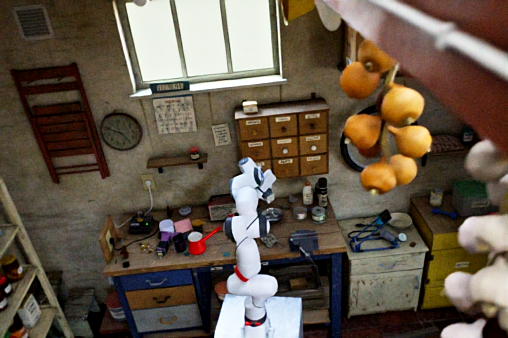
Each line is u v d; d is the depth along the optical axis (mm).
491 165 398
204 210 3040
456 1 263
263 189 2583
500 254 441
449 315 3151
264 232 2047
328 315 3002
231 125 2802
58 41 2478
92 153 2814
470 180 2969
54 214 3078
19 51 2494
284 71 2639
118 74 2593
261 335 2242
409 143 739
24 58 2516
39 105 2664
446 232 2812
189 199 3075
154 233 2856
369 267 2931
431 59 306
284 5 1994
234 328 2386
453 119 2866
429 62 309
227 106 2734
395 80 2706
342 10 542
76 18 2420
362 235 3054
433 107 2814
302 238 2497
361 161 2992
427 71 314
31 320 2778
